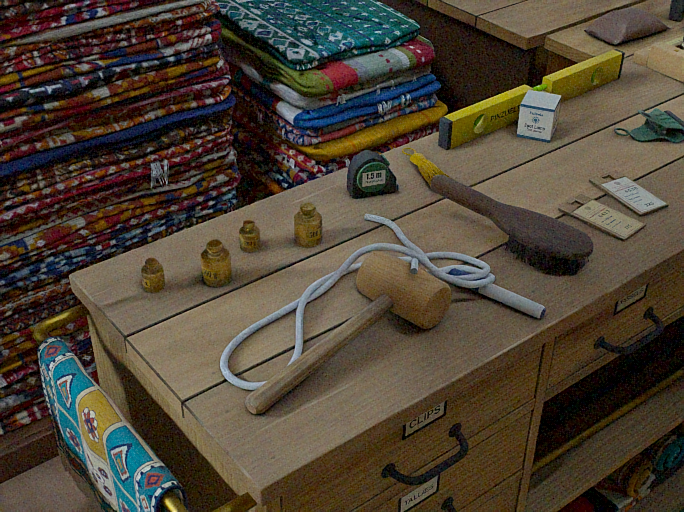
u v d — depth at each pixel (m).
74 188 1.885
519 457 1.360
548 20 2.176
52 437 2.112
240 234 1.310
